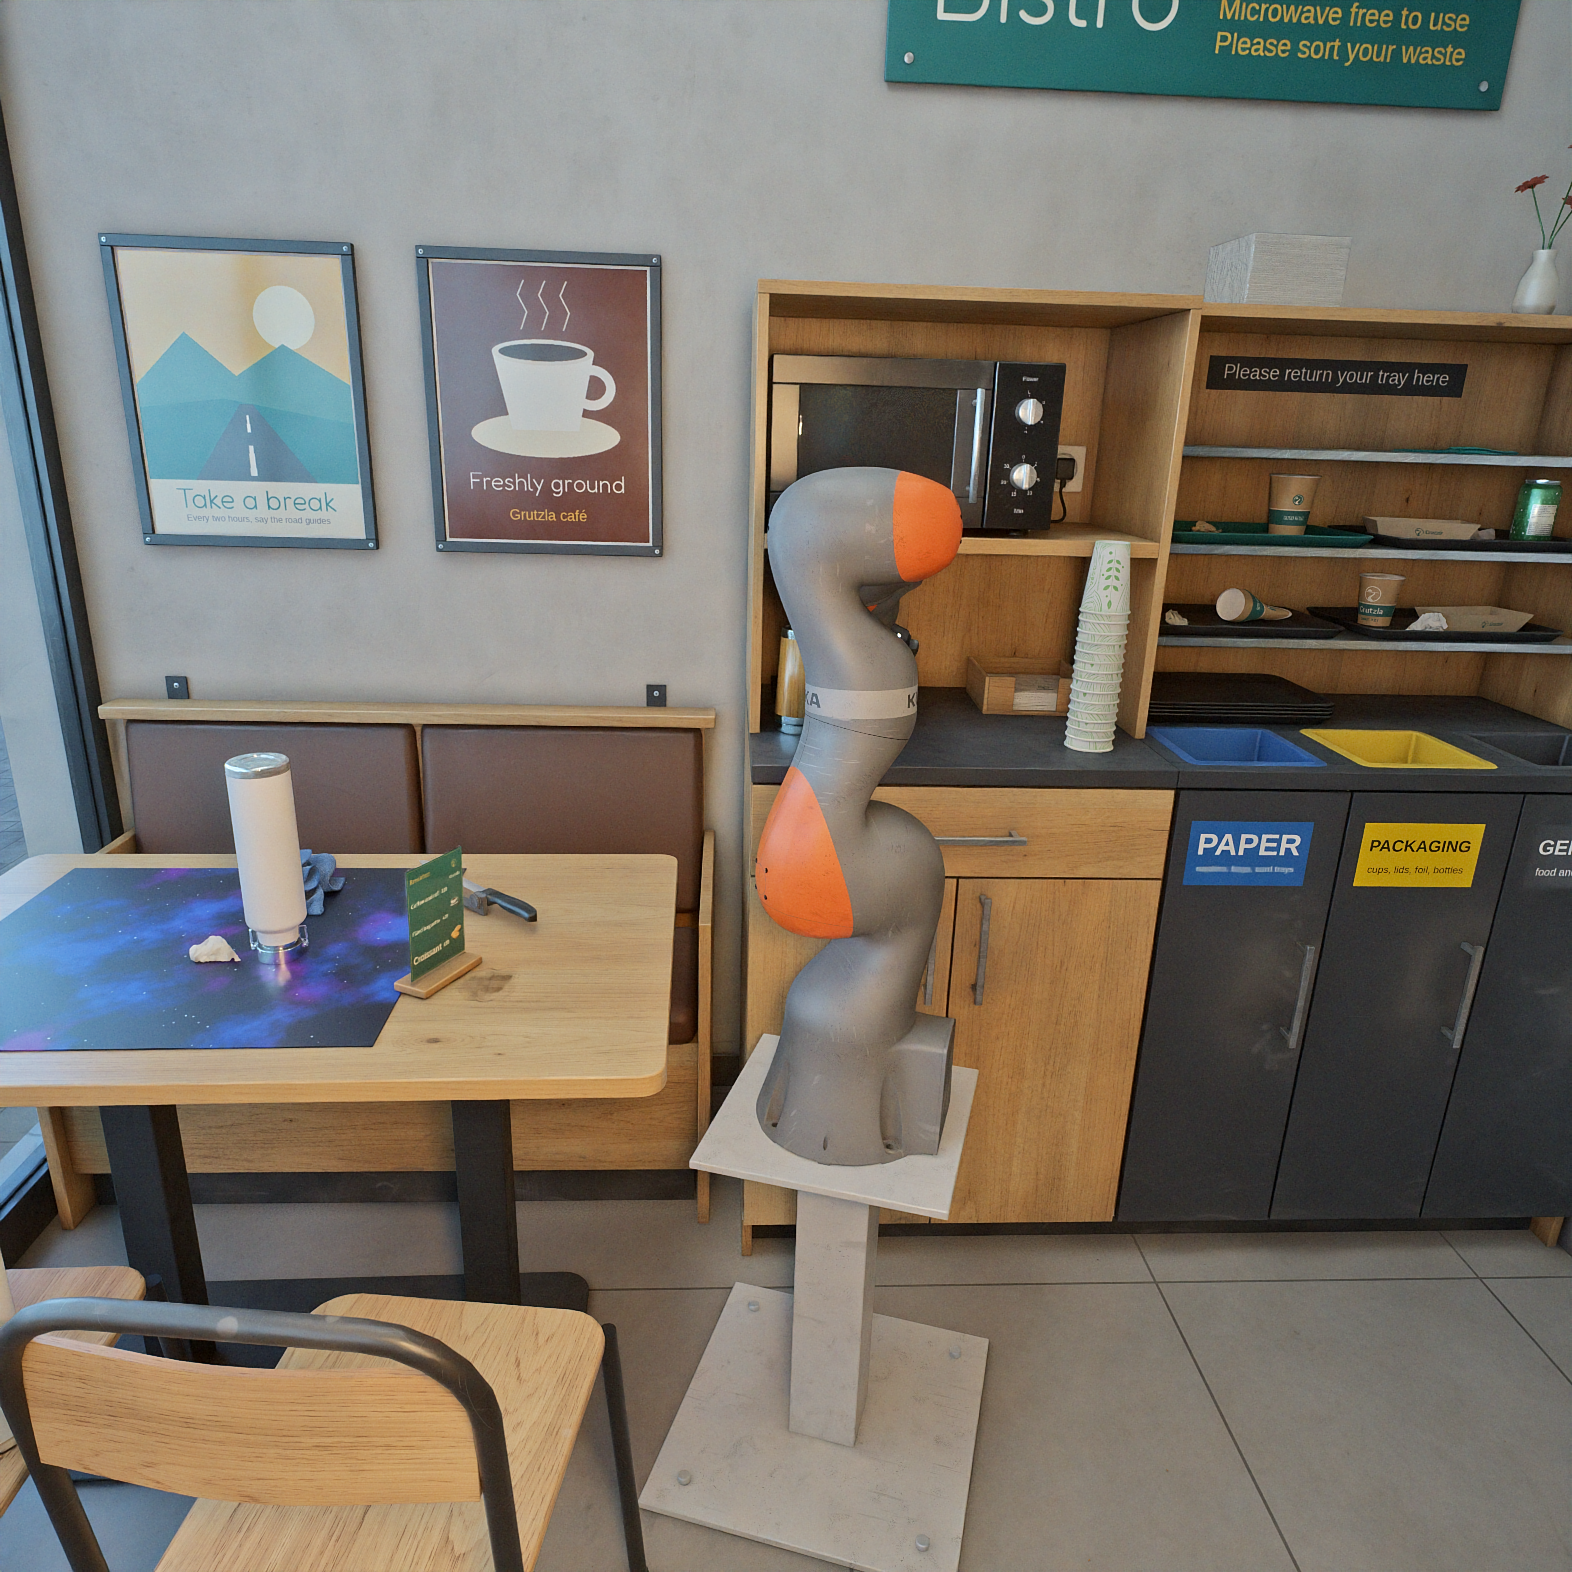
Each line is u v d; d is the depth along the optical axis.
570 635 2.218
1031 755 1.805
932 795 1.746
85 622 2.151
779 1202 1.974
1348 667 2.296
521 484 2.111
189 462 2.069
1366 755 2.019
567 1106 2.049
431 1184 2.135
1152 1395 1.765
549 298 2.012
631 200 1.980
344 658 2.210
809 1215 1.539
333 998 1.392
